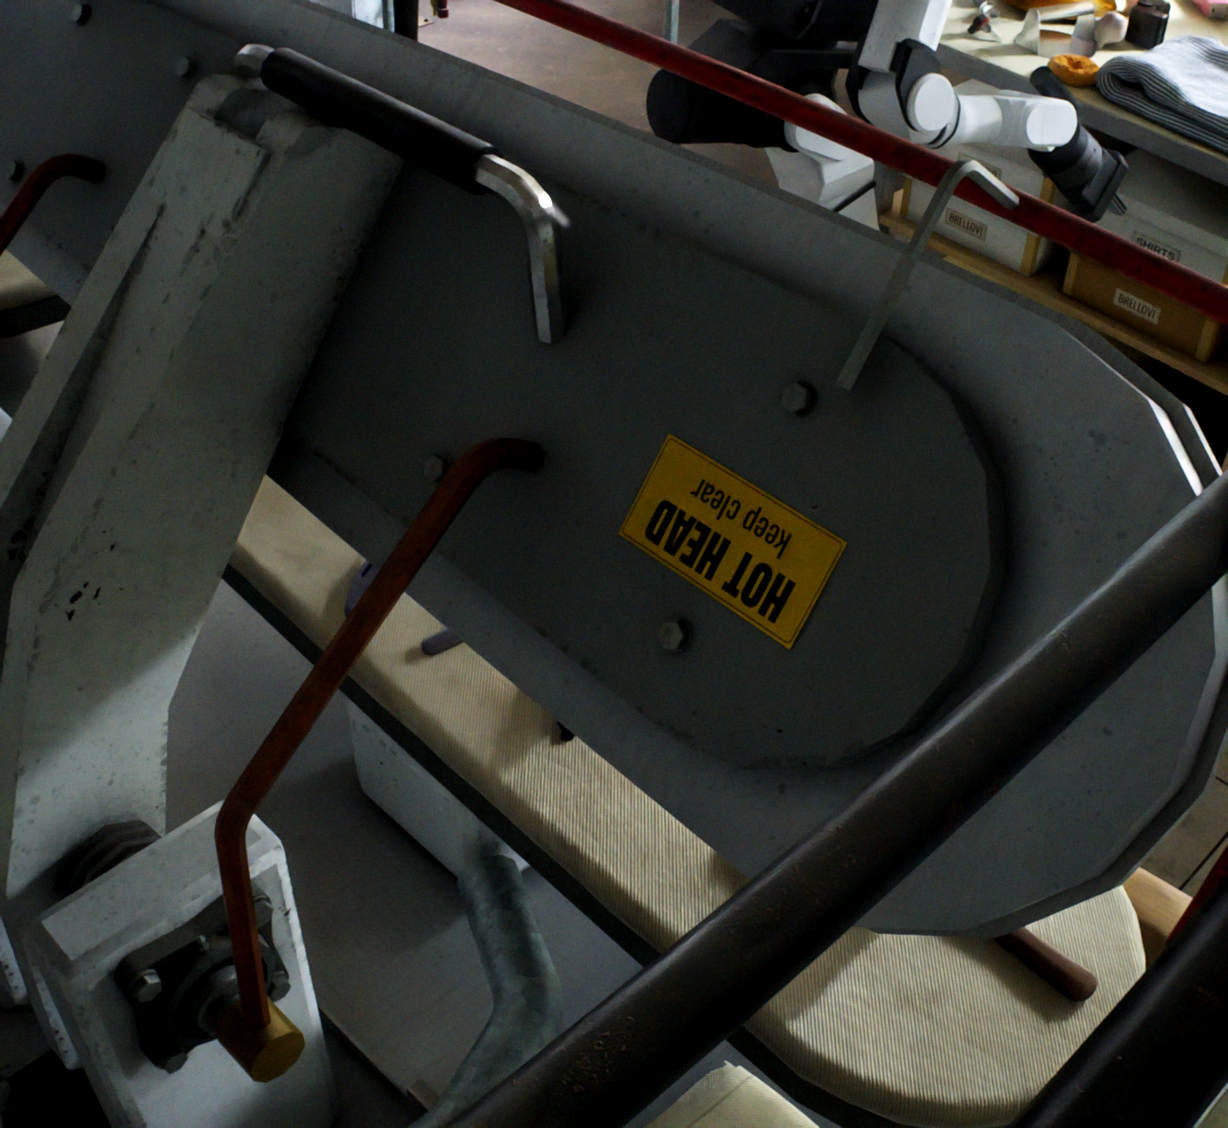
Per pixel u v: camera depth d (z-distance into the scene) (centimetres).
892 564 66.8
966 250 271.1
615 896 105.3
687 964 28.7
